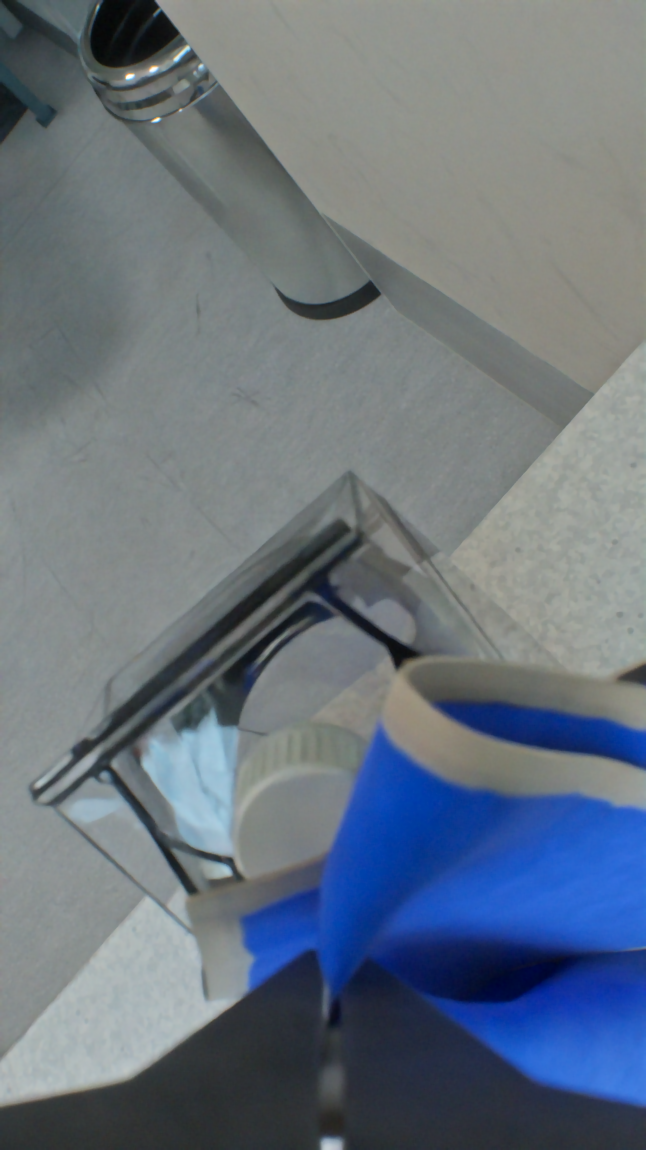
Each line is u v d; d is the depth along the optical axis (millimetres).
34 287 1978
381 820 106
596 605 338
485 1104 78
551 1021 156
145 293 1811
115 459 1713
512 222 752
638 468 346
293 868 122
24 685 1650
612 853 145
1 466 1855
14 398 1899
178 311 1753
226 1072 84
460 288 1061
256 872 134
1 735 1640
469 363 1408
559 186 626
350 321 1555
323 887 113
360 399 1498
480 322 1123
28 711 1627
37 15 2084
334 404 1519
